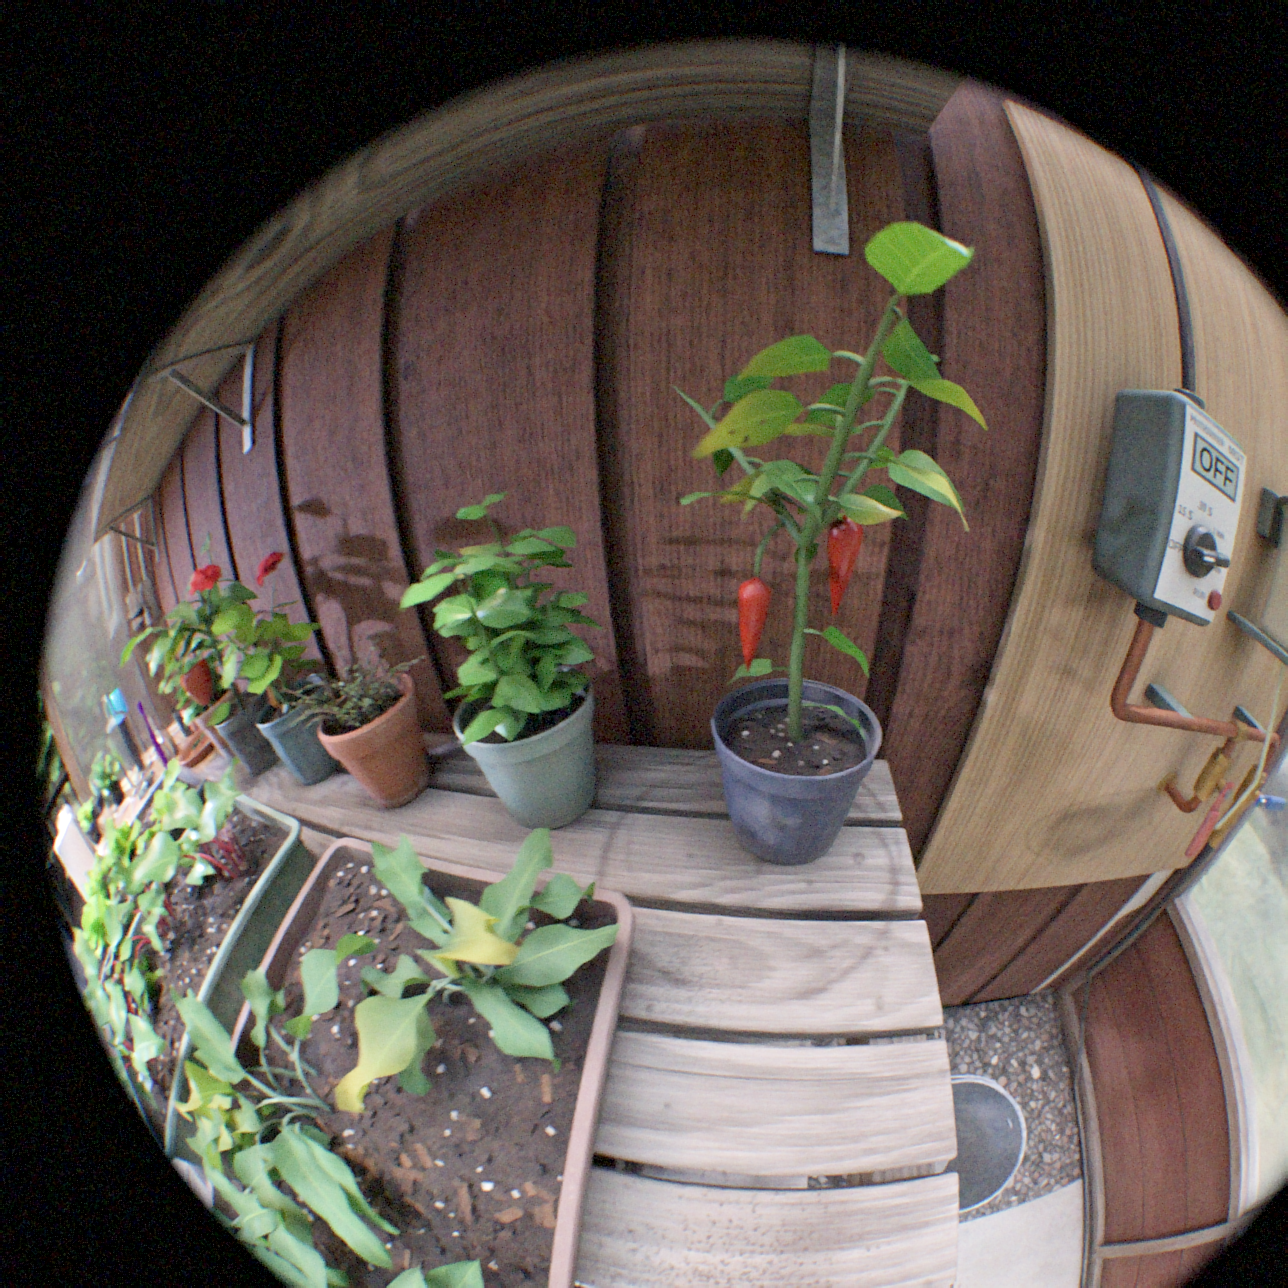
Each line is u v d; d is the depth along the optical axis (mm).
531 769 266
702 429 258
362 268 108
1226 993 326
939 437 243
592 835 310
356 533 299
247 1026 94
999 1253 320
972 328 182
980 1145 503
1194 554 150
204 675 219
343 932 177
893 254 53
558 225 140
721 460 230
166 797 171
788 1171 139
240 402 147
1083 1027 674
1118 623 287
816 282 180
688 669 380
